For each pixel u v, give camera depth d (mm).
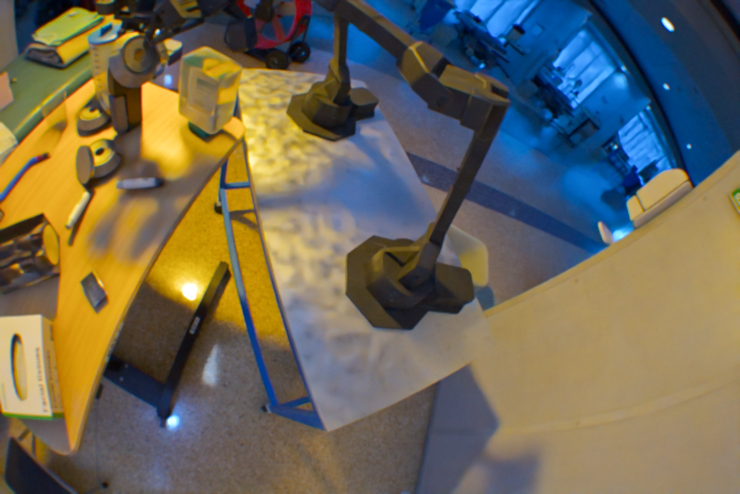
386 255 557
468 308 698
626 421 504
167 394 834
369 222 687
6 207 249
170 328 1018
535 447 740
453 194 393
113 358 749
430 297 627
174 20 226
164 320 1019
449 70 306
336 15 519
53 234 286
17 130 360
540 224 2800
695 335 415
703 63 1147
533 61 5205
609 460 476
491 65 5131
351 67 2629
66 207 336
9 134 332
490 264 2088
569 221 3301
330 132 766
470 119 281
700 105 2655
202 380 986
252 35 319
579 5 4056
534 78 6189
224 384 1021
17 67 366
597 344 741
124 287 351
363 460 1093
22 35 882
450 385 1336
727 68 790
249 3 1767
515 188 2889
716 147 2960
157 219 425
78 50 510
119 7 223
